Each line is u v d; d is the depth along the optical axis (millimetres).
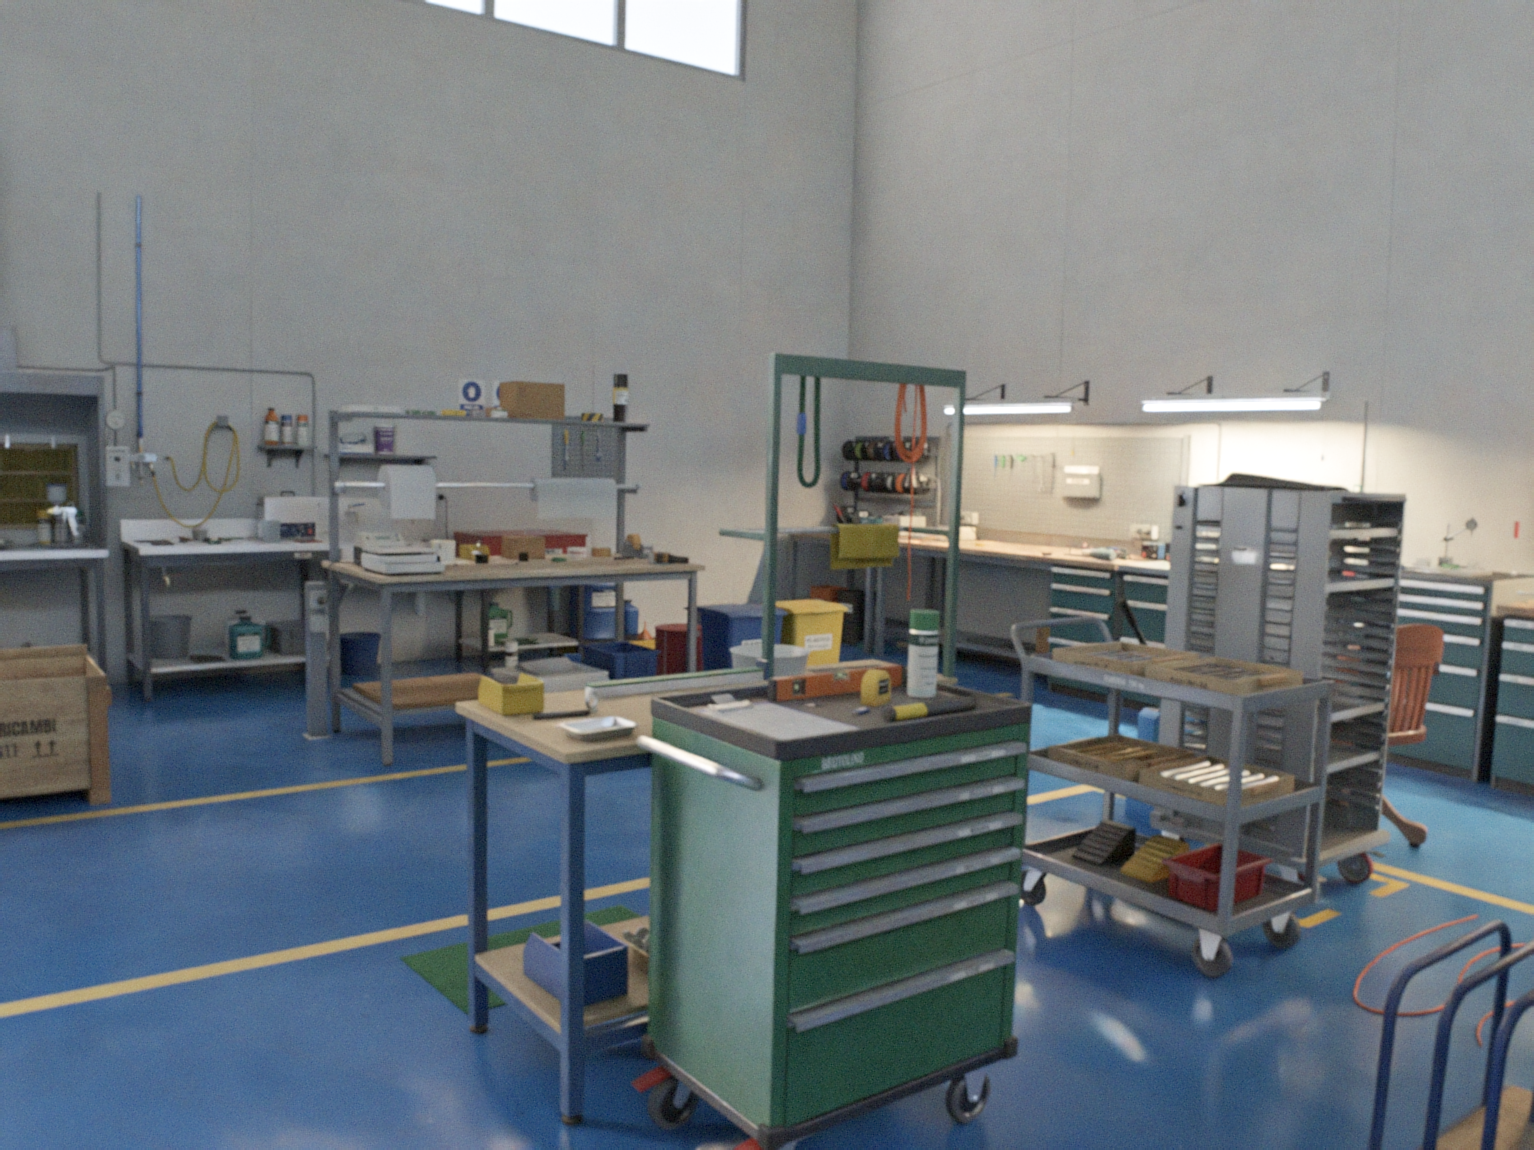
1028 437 8947
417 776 5546
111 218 7192
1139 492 8175
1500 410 6347
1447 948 2472
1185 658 3934
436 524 8609
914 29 9832
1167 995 3415
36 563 6451
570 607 9042
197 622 7716
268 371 7811
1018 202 9024
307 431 7887
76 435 7011
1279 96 7292
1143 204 8133
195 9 7341
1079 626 7796
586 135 9002
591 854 4535
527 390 6569
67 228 7056
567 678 6500
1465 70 6394
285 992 3281
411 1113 2696
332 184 7951
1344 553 4427
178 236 7426
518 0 8701
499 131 8599
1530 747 5579
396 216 8226
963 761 2496
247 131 7602
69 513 6682
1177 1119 2747
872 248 10357
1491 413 6386
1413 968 2379
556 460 9101
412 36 8161
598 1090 2830
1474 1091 2867
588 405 9231
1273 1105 2810
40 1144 2488
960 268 9534
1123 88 8216
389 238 8213
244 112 7579
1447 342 6558
